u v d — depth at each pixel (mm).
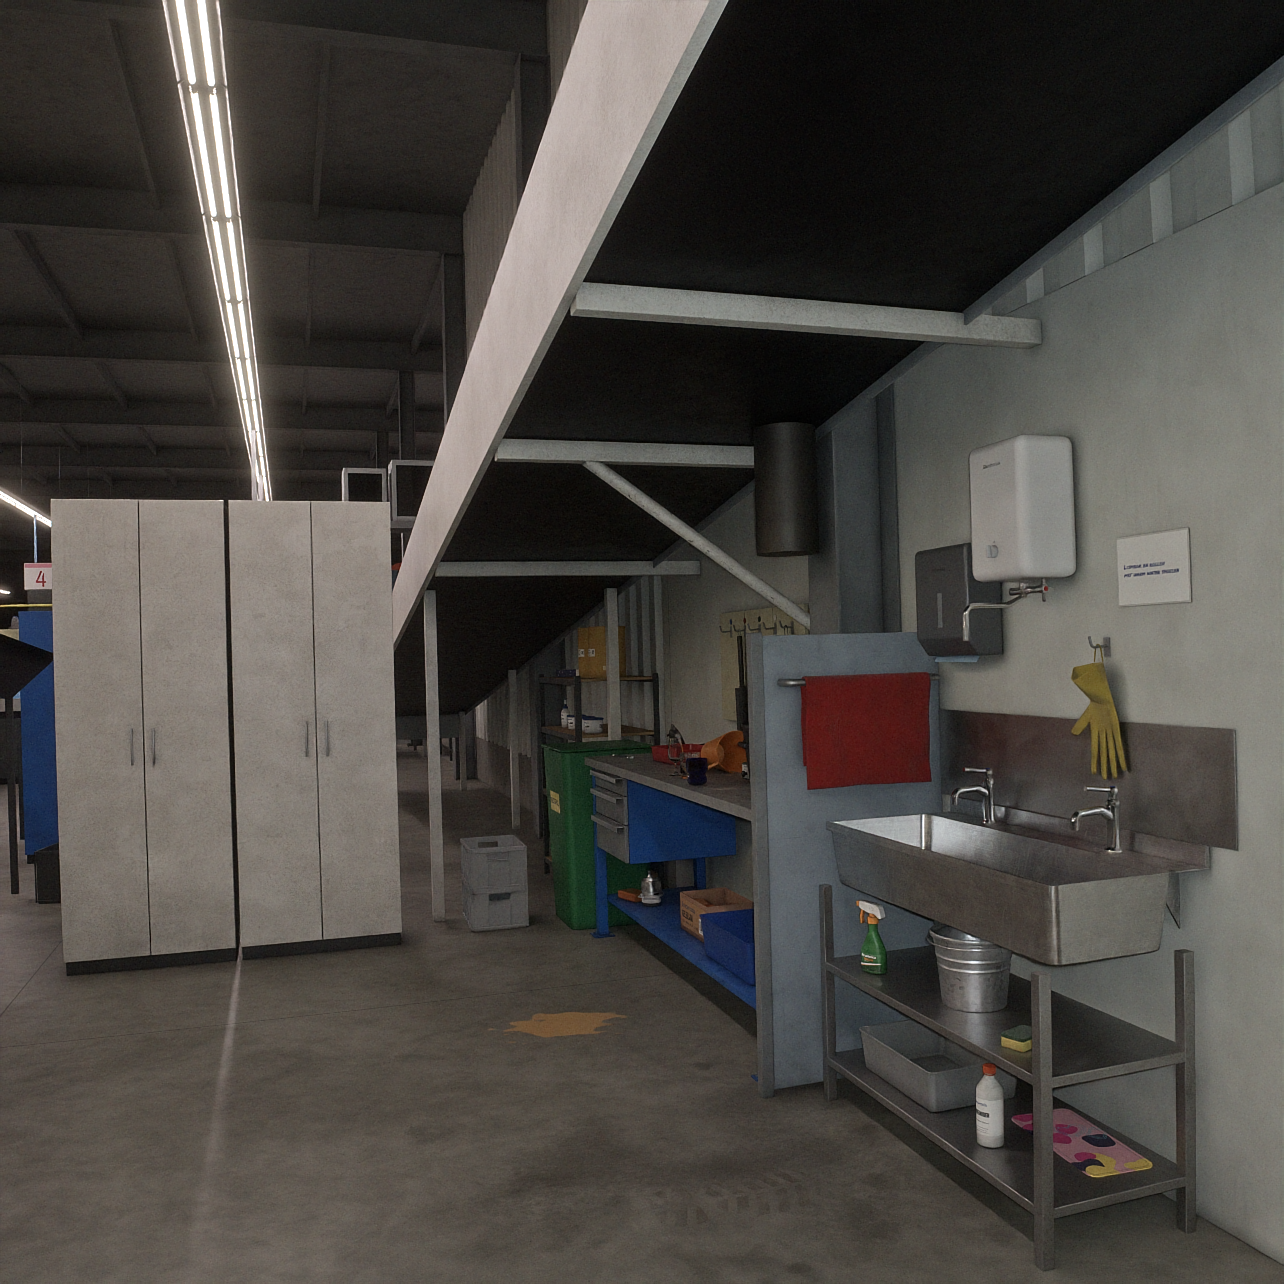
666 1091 3542
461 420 4309
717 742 4675
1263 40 1977
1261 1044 2449
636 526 5039
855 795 3580
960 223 2577
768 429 3809
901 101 2103
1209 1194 2594
